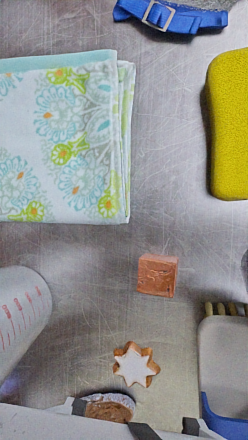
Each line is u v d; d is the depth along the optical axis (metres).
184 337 0.336
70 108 0.304
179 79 0.309
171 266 0.306
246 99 0.255
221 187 0.269
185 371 0.340
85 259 0.355
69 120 0.305
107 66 0.284
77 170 0.308
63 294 0.367
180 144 0.316
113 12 0.312
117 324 0.354
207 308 0.313
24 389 0.396
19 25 0.345
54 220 0.315
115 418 0.355
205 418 0.259
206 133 0.308
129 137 0.297
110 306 0.354
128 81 0.287
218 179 0.270
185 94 0.309
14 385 0.399
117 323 0.354
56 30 0.335
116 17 0.314
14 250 0.377
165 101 0.315
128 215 0.311
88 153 0.300
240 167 0.262
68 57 0.293
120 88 0.285
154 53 0.312
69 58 0.293
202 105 0.306
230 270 0.316
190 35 0.302
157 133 0.320
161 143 0.320
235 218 0.310
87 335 0.365
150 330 0.345
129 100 0.296
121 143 0.289
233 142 0.261
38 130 0.311
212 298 0.324
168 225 0.327
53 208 0.311
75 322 0.367
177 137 0.316
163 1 0.302
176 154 0.318
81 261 0.357
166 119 0.316
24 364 0.392
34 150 0.313
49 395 0.387
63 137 0.307
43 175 0.314
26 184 0.317
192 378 0.339
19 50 0.348
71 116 0.305
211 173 0.289
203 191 0.315
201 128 0.309
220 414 0.278
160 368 0.347
